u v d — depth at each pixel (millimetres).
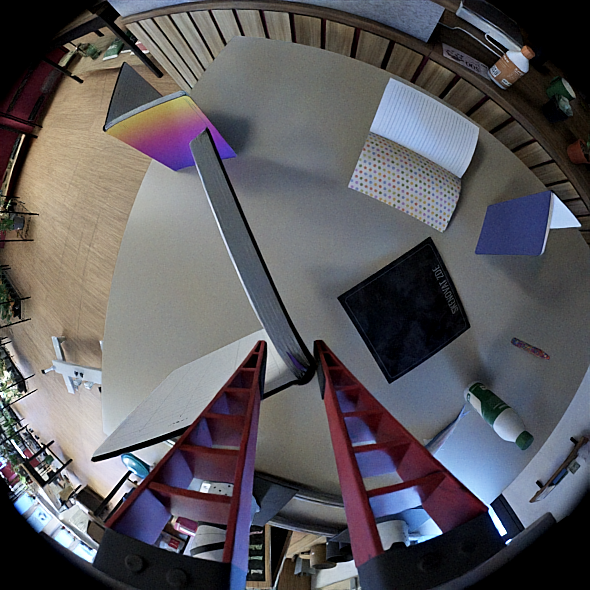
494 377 429
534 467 631
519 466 474
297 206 408
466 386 436
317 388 456
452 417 450
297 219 411
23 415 2109
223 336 453
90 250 1414
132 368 486
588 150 225
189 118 244
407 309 418
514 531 445
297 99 373
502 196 368
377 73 348
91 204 1358
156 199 421
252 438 67
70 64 1093
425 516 477
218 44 531
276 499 480
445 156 347
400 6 226
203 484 479
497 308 406
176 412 119
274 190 406
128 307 462
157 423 110
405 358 432
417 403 449
